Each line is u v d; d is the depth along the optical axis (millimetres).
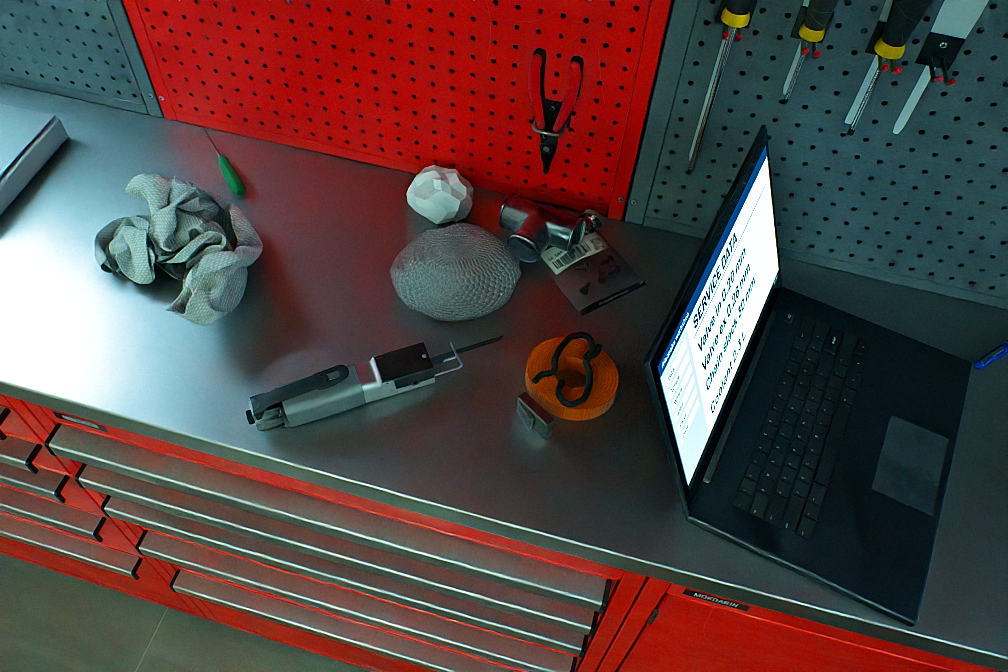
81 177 1114
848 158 930
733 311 869
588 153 1028
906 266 1033
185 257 953
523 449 902
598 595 895
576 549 853
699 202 1043
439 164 1113
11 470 1150
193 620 1718
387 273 1038
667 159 1002
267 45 1027
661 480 887
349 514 937
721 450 891
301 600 1221
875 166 929
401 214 1097
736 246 844
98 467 982
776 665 985
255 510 949
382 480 873
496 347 979
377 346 973
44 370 934
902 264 1032
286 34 1006
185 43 1061
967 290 1037
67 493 1223
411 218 1094
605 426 923
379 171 1143
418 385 930
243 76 1080
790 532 842
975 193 920
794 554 828
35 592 1736
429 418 919
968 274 1015
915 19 755
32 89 1213
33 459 1064
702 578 827
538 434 913
